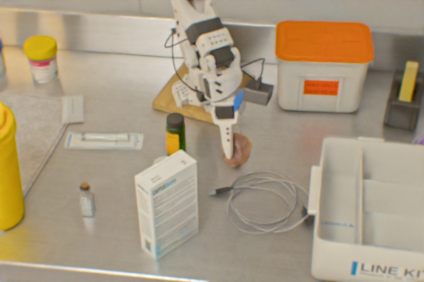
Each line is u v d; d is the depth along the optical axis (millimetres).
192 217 1146
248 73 1507
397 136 1350
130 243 1165
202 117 1386
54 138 1358
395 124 1363
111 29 1533
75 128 1383
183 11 1250
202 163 1303
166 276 1114
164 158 1189
